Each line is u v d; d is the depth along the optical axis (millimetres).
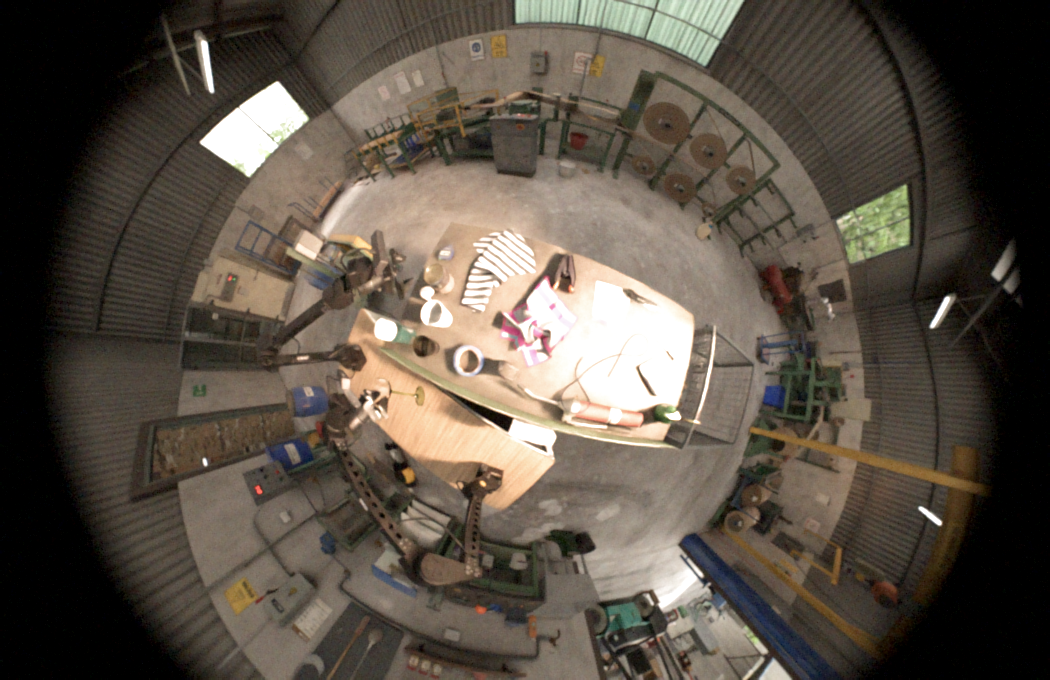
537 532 1190
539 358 643
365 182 1950
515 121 938
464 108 932
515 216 1675
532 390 629
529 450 647
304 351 1428
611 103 936
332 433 211
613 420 560
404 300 1545
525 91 830
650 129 847
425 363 636
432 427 652
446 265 690
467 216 1678
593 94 881
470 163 1852
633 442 525
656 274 1610
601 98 908
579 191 1752
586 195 1744
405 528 748
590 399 625
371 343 697
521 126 992
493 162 1845
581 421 613
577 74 625
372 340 699
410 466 1303
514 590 417
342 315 1520
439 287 608
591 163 1877
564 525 1210
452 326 656
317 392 1198
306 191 1193
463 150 1673
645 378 616
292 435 1126
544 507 1266
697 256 1682
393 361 688
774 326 1589
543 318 659
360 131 1240
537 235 1641
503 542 1143
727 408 1383
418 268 1591
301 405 851
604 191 1770
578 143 1504
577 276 687
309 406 974
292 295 1577
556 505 1270
